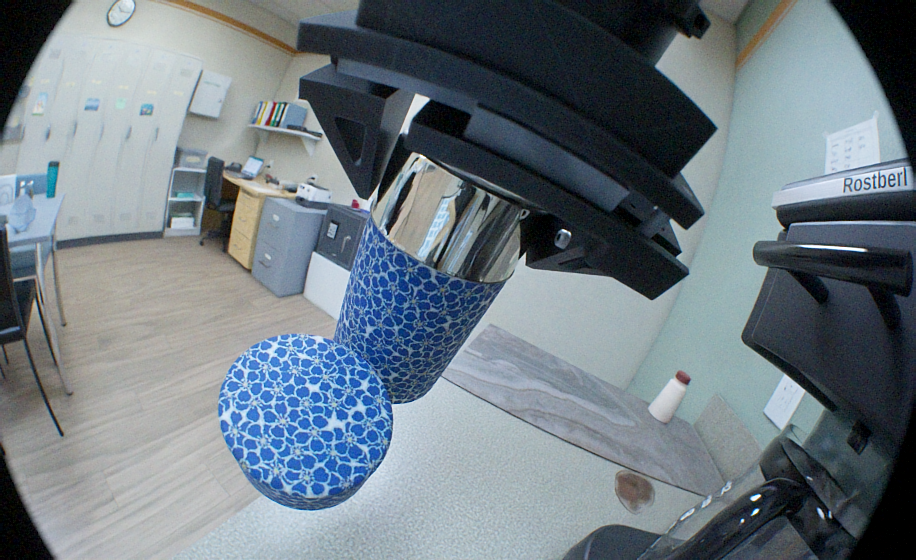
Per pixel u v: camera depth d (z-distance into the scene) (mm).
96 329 780
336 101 76
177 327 1247
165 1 746
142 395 760
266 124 2447
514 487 248
